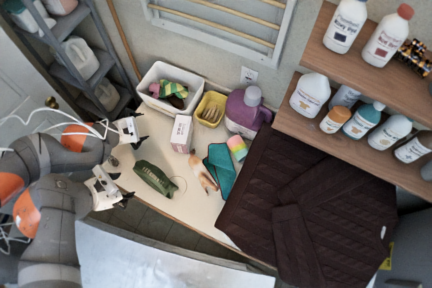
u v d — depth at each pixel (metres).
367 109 0.638
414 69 0.485
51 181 0.524
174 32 1.009
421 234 0.825
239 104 0.982
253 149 1.021
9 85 0.978
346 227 0.886
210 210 1.043
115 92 1.612
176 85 1.132
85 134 0.776
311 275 0.801
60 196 0.509
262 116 1.064
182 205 1.052
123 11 1.028
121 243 1.045
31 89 1.086
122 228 1.850
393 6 0.502
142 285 0.974
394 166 0.726
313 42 0.525
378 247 0.844
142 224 1.865
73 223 0.505
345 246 0.857
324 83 0.653
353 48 0.521
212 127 1.167
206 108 1.218
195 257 1.636
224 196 1.061
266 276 0.988
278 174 0.977
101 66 1.350
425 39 0.518
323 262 0.837
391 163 0.730
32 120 1.199
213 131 1.186
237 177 0.994
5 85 0.955
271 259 0.849
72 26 0.989
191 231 1.847
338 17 0.443
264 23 0.709
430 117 0.451
